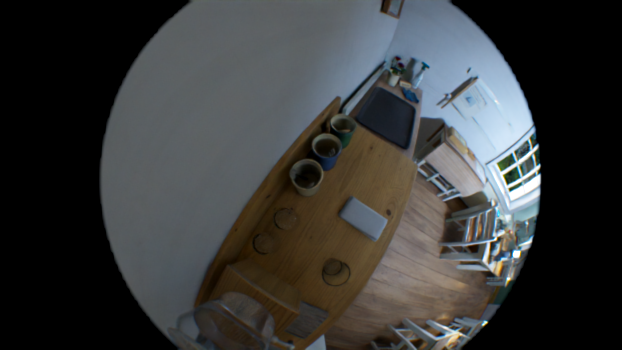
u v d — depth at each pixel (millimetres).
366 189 508
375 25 310
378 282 1134
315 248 434
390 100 740
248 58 126
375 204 491
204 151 157
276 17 95
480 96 441
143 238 67
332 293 381
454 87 625
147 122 52
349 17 190
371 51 489
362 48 390
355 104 680
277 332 207
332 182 510
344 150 555
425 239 1287
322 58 262
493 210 577
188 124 110
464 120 770
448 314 786
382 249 438
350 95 657
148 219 81
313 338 299
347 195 497
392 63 859
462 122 804
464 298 840
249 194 345
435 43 427
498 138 500
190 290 193
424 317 877
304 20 132
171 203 124
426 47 518
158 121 66
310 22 144
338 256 428
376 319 958
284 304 252
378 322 938
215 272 286
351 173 525
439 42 391
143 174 66
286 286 360
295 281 391
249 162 279
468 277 1006
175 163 114
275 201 478
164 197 109
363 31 293
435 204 1432
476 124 661
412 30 456
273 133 302
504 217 459
